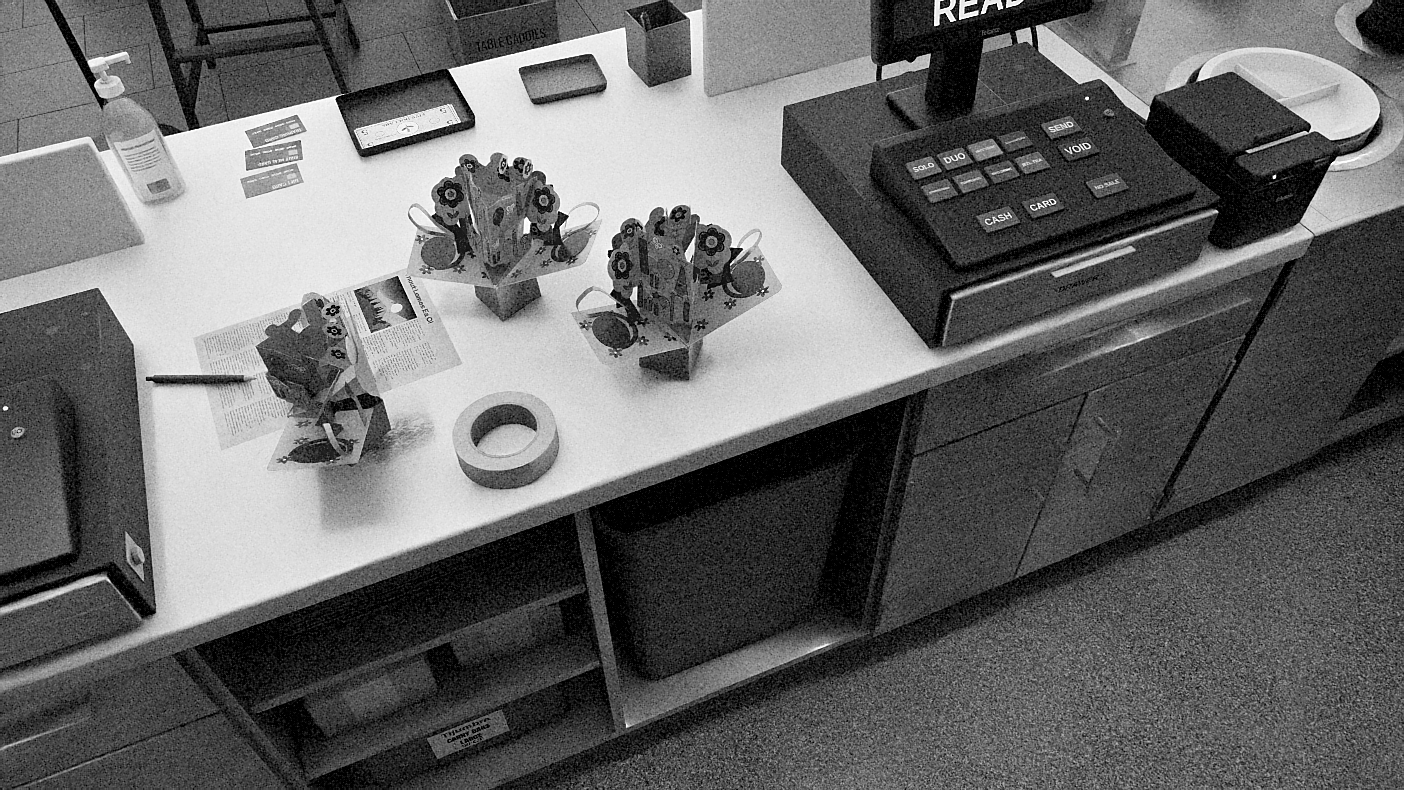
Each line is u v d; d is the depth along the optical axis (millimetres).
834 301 1350
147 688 1119
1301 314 1586
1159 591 2028
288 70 3384
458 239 1308
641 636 1629
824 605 1859
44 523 994
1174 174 1308
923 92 1454
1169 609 2002
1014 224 1248
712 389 1254
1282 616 1986
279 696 1290
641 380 1267
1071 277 1273
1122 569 2063
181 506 1159
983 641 1968
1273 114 1369
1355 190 1472
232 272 1420
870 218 1322
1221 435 1791
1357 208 1446
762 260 1245
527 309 1356
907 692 1904
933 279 1220
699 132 1609
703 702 1878
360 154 1580
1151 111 1423
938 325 1254
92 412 1114
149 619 1065
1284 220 1392
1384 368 2183
